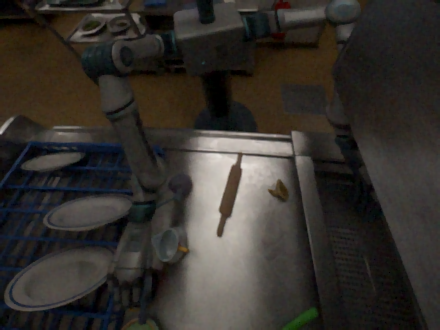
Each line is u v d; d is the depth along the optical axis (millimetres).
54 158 820
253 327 555
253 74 2109
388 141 333
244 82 2051
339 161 764
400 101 307
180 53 762
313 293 583
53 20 3011
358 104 412
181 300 591
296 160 789
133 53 545
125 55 501
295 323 539
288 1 1881
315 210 693
